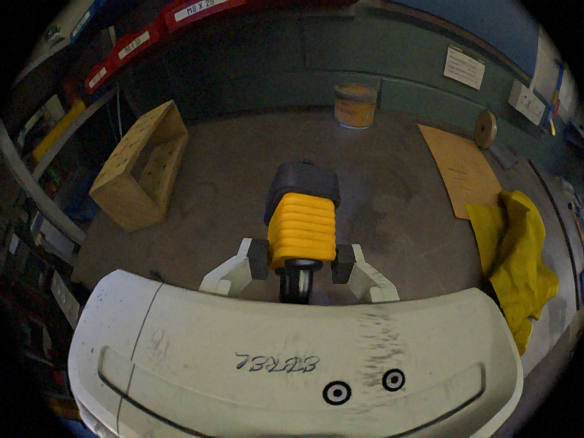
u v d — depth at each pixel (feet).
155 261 0.826
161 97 1.490
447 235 0.749
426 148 1.128
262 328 0.179
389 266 0.717
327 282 0.715
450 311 0.178
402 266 0.708
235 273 0.291
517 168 0.973
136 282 0.200
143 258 0.840
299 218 0.326
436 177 0.964
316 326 0.183
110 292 0.171
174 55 1.107
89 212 1.294
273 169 1.101
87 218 1.335
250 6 0.583
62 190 2.181
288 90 1.486
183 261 0.817
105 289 0.172
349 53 1.116
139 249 0.876
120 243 0.915
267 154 1.191
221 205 0.988
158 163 1.227
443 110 1.295
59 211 0.727
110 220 1.054
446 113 1.308
